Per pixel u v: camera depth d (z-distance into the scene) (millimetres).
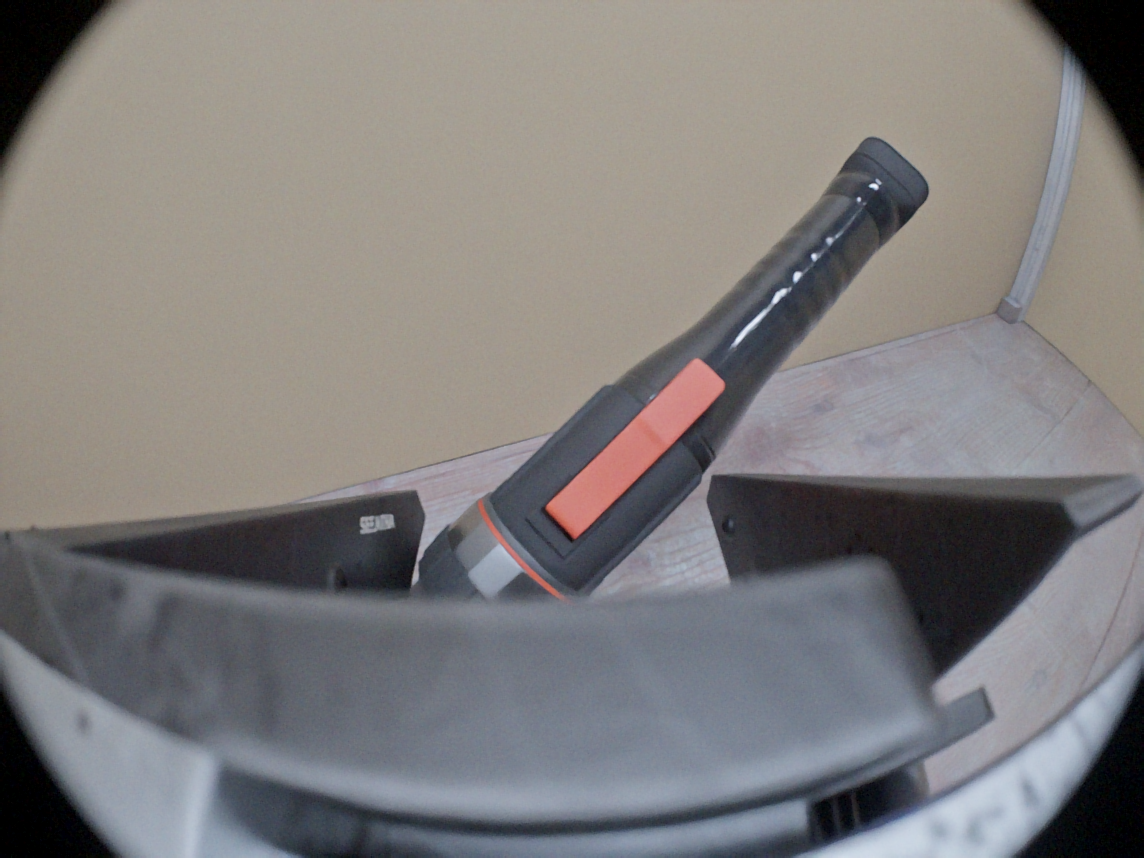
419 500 116
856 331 336
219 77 106
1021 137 248
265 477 232
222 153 127
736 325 106
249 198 144
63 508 176
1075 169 261
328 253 173
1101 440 260
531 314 230
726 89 179
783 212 238
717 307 113
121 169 106
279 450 225
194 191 130
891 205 104
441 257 194
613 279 233
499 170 177
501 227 195
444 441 263
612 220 211
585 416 107
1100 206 246
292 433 222
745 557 90
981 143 242
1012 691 139
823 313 111
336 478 252
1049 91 213
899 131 218
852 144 218
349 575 73
